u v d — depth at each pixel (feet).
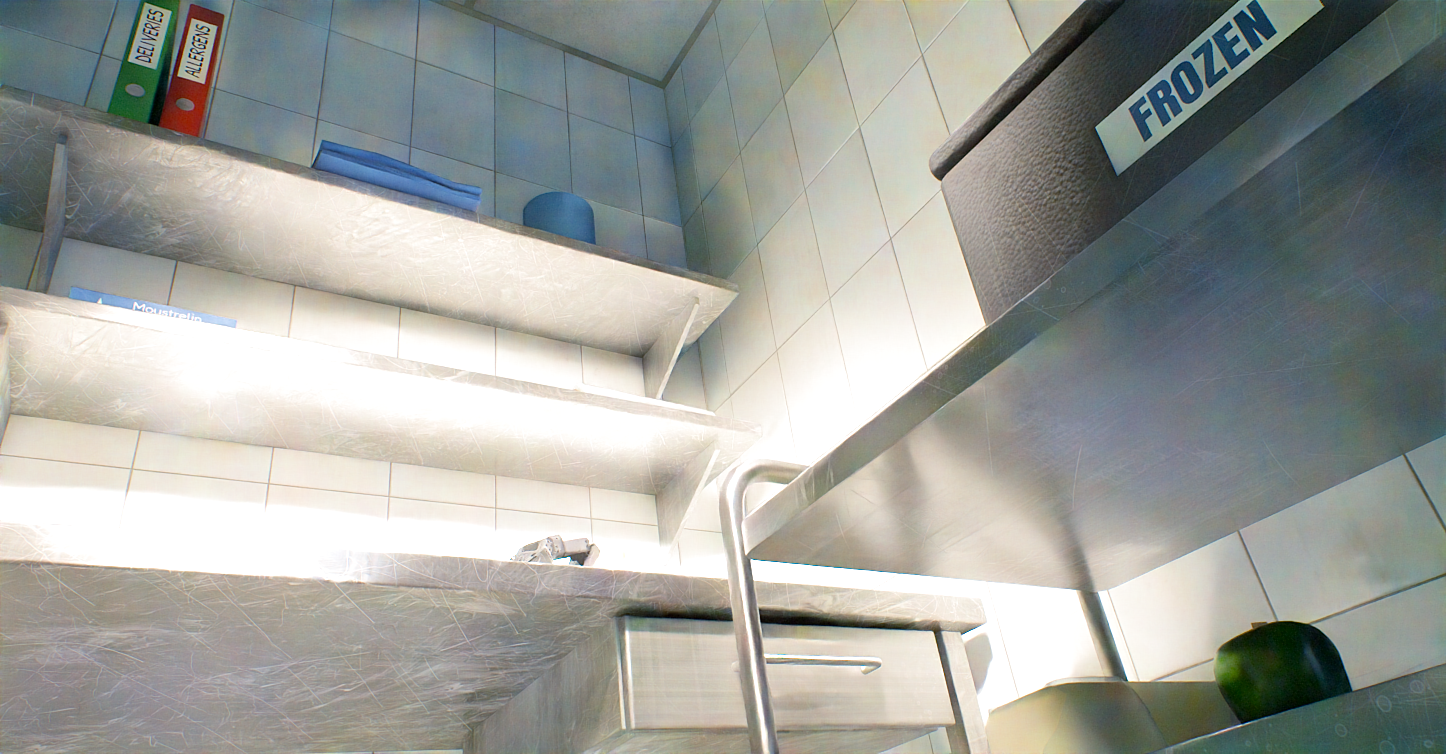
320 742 4.630
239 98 6.631
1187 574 3.867
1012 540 3.121
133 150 5.012
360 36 7.554
